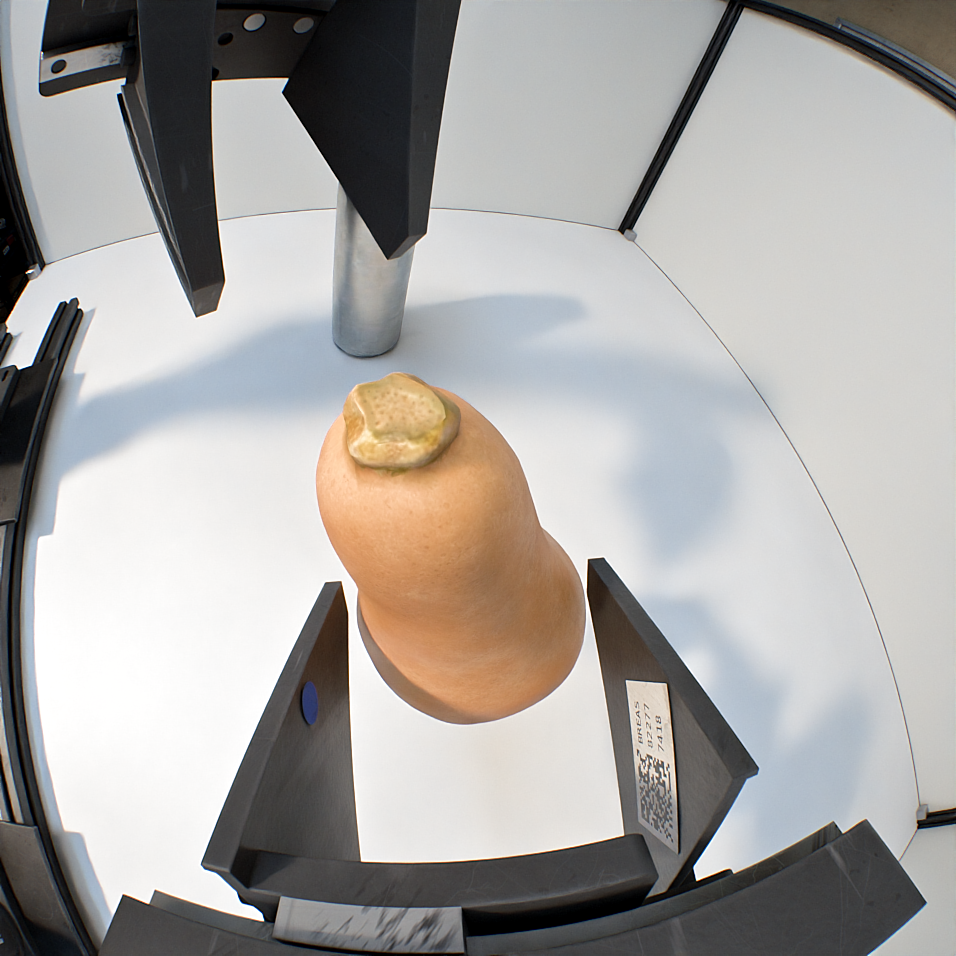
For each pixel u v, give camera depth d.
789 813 0.266
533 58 0.426
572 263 0.634
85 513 0.272
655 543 0.392
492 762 0.265
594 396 0.474
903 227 0.287
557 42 0.403
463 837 0.231
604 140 0.579
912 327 0.324
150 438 0.323
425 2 0.054
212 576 0.283
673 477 0.442
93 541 0.264
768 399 0.575
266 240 0.502
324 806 0.066
